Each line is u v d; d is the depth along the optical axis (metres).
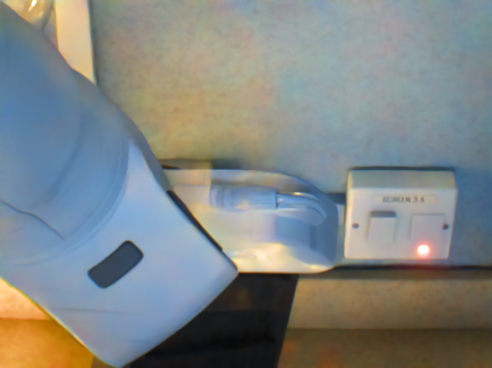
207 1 0.945
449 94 0.985
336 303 1.088
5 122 0.377
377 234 1.020
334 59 0.970
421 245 1.032
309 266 0.552
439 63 0.969
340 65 0.973
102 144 0.452
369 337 1.098
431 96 0.987
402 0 0.938
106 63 0.980
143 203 0.465
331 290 1.079
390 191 1.000
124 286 0.457
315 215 0.514
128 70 0.983
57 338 1.095
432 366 1.064
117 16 0.955
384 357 1.075
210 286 0.459
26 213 0.424
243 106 0.999
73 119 0.418
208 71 0.981
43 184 0.411
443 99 0.988
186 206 0.488
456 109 0.993
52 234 0.445
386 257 1.041
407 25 0.950
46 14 0.715
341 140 1.014
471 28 0.950
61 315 0.456
